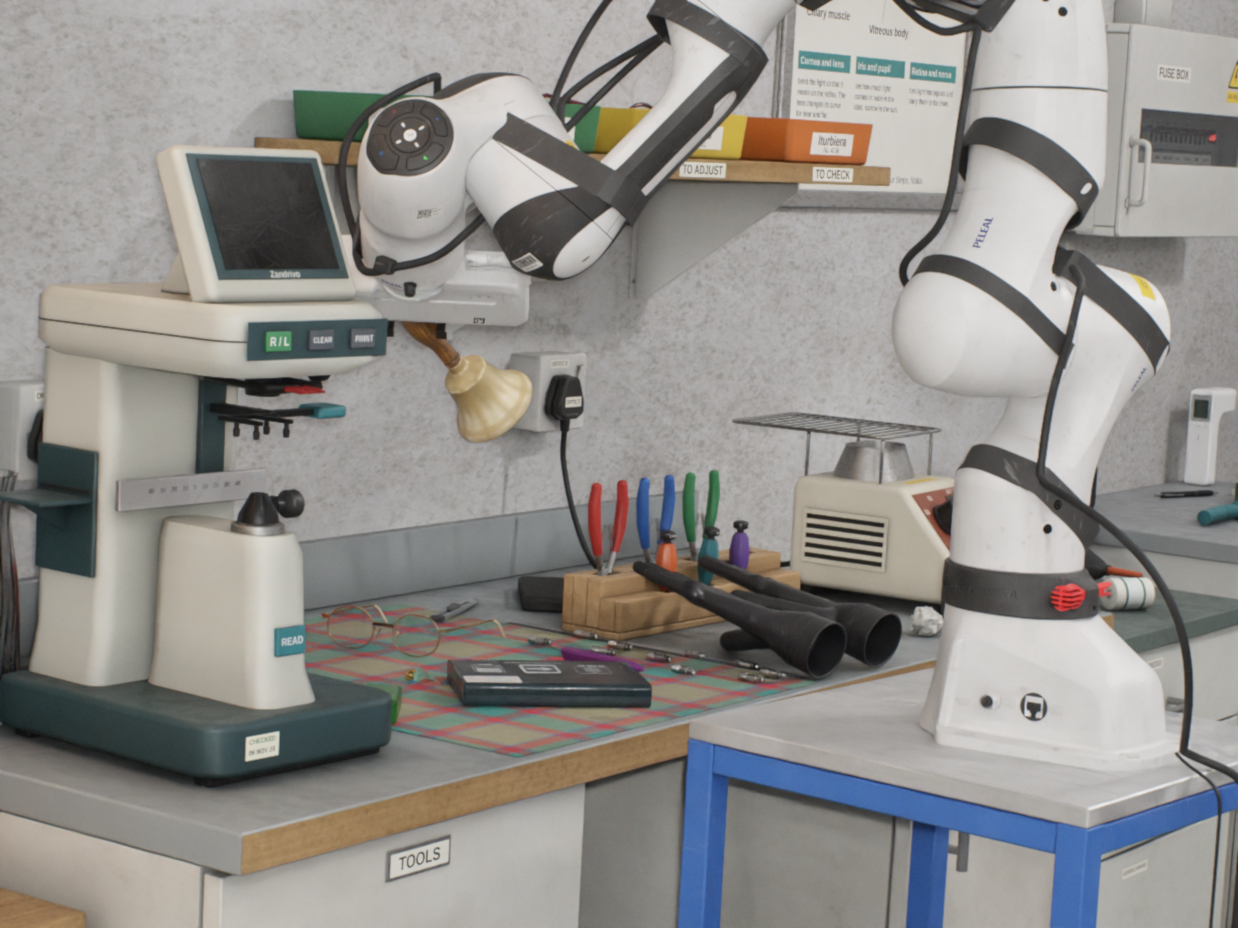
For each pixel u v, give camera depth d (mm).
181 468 2178
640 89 3192
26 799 2043
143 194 2564
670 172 2224
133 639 2159
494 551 3038
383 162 2160
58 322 2122
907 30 3663
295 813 1977
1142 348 2225
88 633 2143
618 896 2975
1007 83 2173
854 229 3622
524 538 3080
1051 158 2162
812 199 3503
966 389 2173
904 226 3728
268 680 2094
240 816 1960
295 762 2083
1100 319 2196
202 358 2021
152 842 1967
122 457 2128
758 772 2202
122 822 1984
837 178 3053
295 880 1996
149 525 2158
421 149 2157
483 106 2203
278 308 2038
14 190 2435
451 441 2980
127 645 2155
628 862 2964
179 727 2034
